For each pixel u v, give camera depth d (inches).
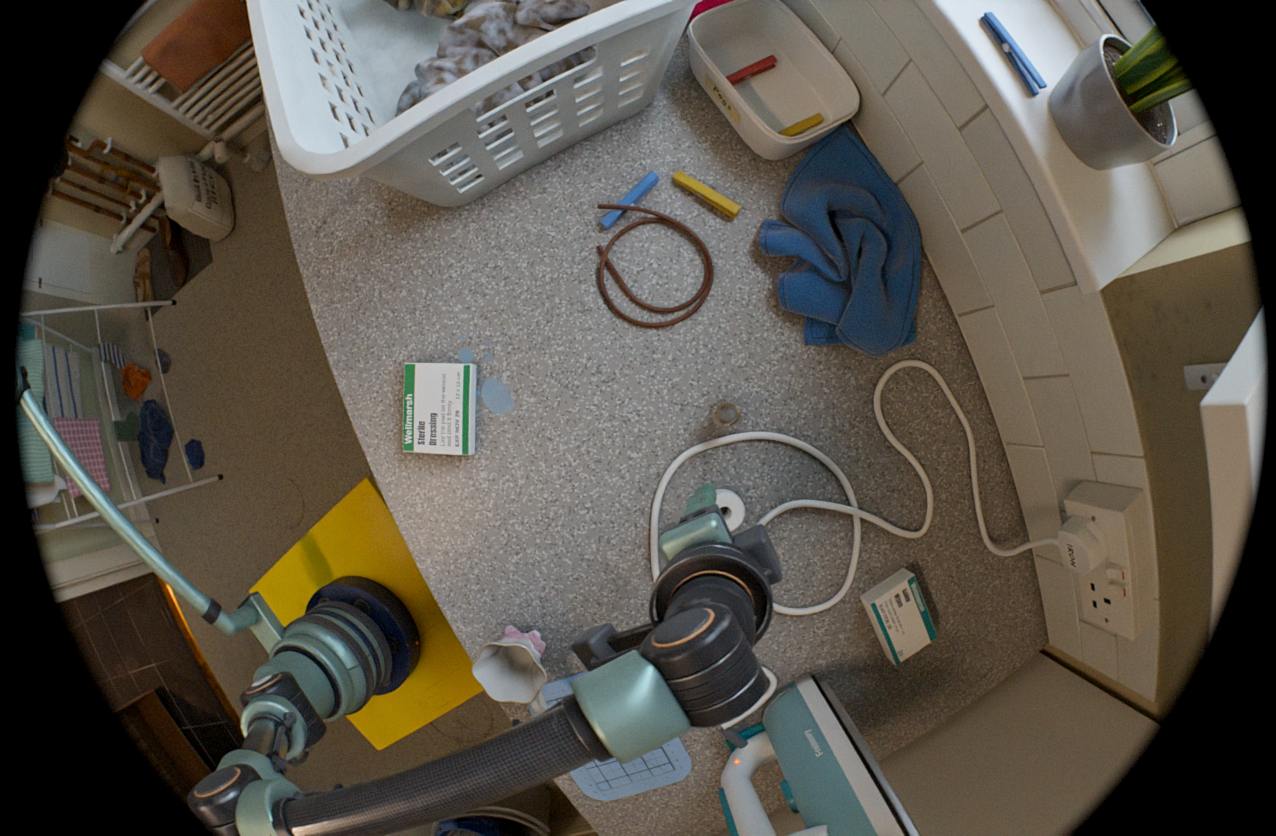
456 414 20.34
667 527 14.32
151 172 46.64
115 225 50.07
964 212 17.38
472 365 20.54
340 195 21.40
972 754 18.01
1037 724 16.93
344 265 21.29
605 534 20.96
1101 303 12.26
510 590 20.86
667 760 20.49
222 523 55.81
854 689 20.73
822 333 21.08
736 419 19.58
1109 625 13.64
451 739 55.06
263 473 56.09
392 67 21.47
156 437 53.41
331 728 54.91
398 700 27.27
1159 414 11.14
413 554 20.89
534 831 50.52
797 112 21.50
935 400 21.17
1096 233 11.44
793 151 20.68
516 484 21.01
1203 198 9.65
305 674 18.65
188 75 36.72
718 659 8.56
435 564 20.88
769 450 21.09
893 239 21.23
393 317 21.22
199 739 54.33
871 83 18.52
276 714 14.12
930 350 21.24
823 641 20.82
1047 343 15.71
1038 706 17.99
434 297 21.25
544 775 7.91
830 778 14.45
